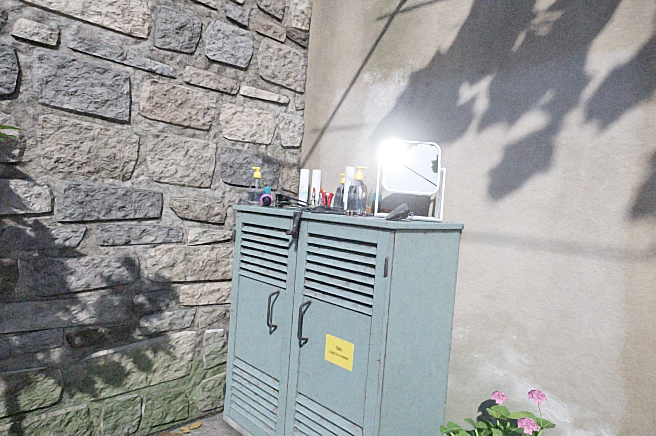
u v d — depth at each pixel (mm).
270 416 1599
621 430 1175
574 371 1260
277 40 1976
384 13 1786
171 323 1720
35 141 1357
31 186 1348
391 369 1279
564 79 1295
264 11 1913
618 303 1186
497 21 1445
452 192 1550
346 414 1335
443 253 1437
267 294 1632
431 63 1622
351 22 1917
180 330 1759
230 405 1787
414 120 1671
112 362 1569
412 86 1680
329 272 1395
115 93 1499
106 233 1518
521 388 1365
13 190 1317
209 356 1851
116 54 1492
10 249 1331
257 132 1934
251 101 1908
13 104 1310
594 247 1230
